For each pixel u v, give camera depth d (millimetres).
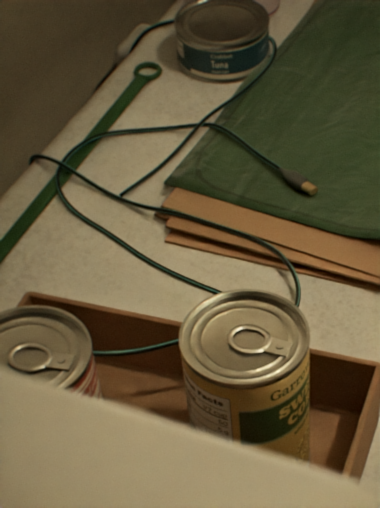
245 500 89
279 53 989
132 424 94
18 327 632
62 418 94
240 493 89
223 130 907
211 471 91
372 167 879
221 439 93
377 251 821
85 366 608
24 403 95
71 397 96
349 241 828
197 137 935
